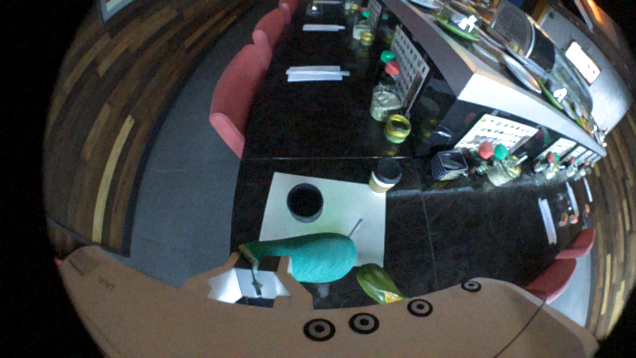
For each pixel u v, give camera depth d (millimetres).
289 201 357
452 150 537
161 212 966
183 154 1208
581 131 402
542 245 474
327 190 483
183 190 1083
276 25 873
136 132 931
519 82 317
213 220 1040
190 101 1471
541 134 476
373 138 578
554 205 579
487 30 713
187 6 1061
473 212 507
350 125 590
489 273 420
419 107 525
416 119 550
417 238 454
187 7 1071
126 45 489
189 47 1454
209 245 961
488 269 426
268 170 487
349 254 232
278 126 555
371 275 350
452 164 497
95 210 416
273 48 873
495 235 479
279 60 722
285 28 982
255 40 713
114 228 605
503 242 469
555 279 349
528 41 473
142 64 794
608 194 982
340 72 706
